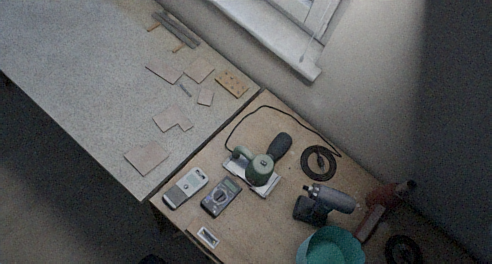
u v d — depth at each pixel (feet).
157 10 4.773
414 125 3.298
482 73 2.536
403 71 2.972
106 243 5.779
